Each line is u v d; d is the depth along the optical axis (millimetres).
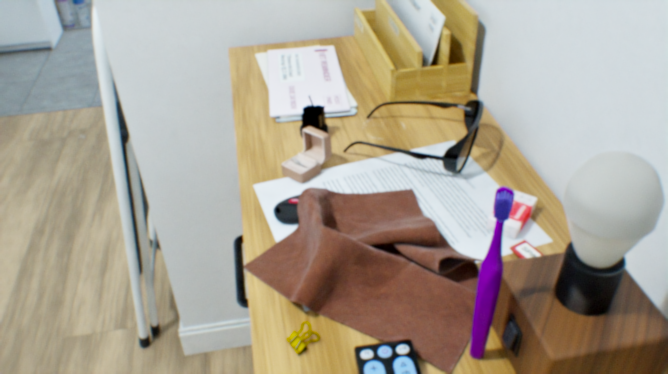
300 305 546
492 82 814
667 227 498
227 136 1156
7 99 2633
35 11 2924
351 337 515
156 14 996
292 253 598
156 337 1535
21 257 1796
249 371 1443
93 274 1729
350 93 878
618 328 427
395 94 840
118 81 1052
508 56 754
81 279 1713
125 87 1061
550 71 656
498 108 805
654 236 516
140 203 1287
